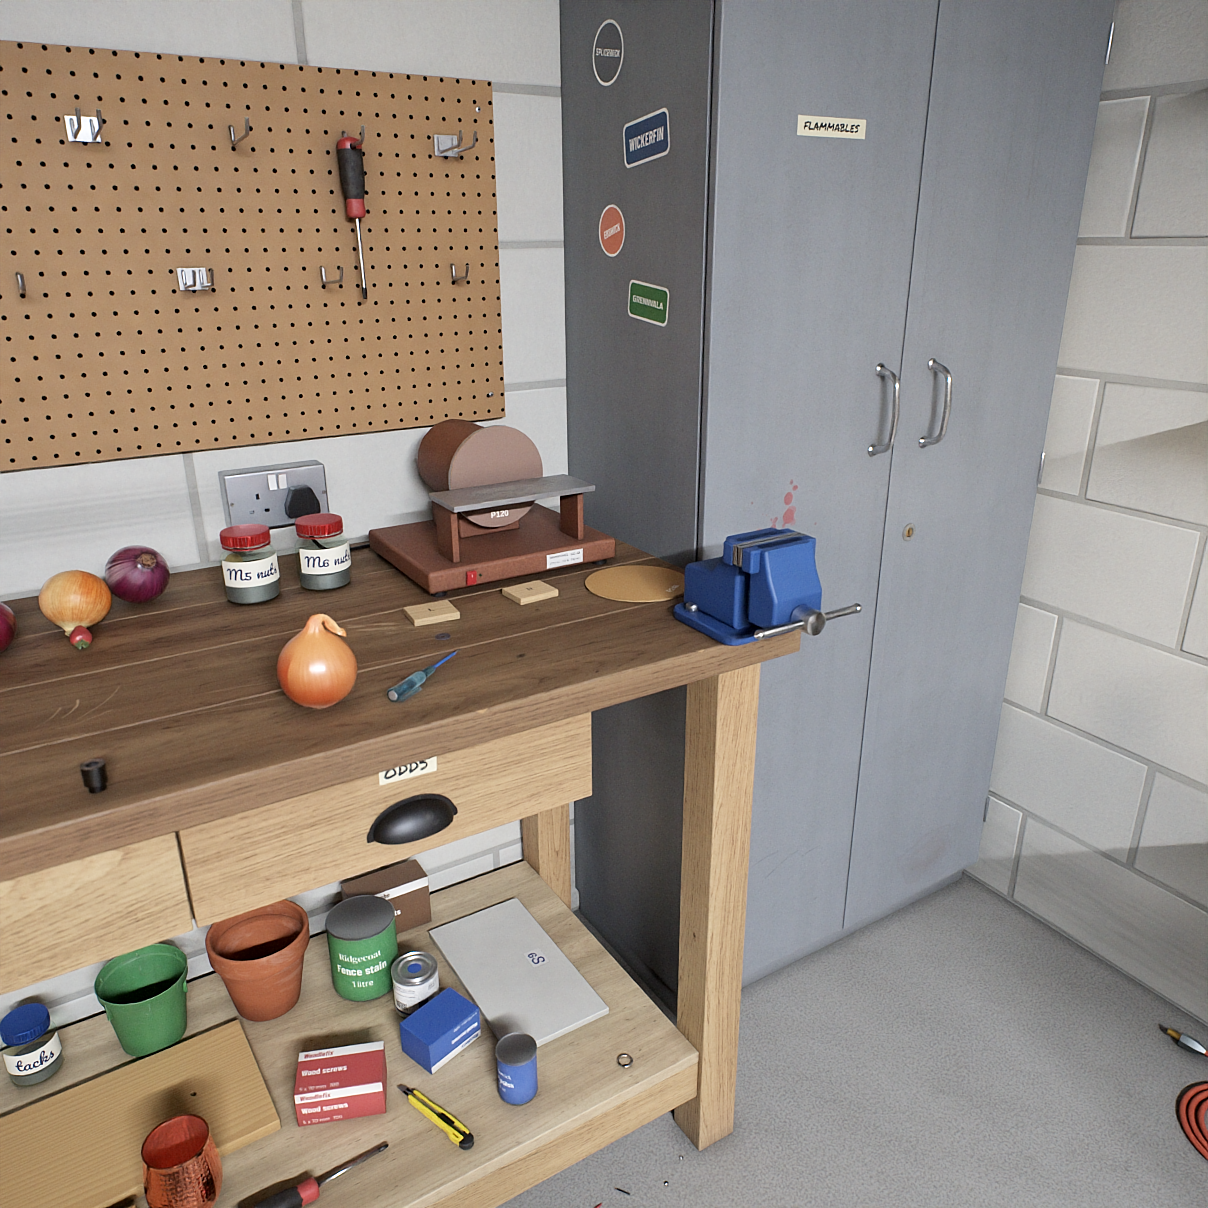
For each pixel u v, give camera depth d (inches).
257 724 38.21
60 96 45.71
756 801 65.34
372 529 58.30
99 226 48.10
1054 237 64.05
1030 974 74.08
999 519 70.23
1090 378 67.43
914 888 79.31
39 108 45.43
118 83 46.75
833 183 52.95
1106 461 67.51
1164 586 65.76
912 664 69.96
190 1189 45.89
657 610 49.65
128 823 32.95
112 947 35.62
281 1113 53.48
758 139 49.54
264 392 54.66
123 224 48.61
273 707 39.59
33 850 31.55
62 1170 49.49
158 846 35.38
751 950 70.09
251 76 49.63
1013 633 75.69
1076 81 60.67
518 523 57.99
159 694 40.79
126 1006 54.95
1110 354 65.87
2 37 44.63
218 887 37.15
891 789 73.31
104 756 35.91
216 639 46.39
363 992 60.90
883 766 71.87
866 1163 59.05
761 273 52.21
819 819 69.67
